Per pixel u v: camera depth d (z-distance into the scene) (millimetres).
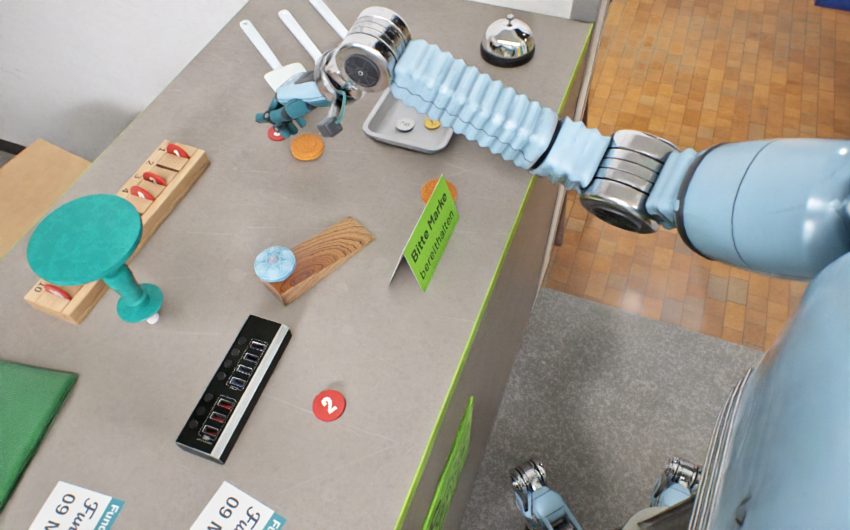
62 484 579
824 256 477
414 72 638
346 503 559
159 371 644
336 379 631
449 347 648
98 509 563
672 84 2274
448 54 656
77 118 1827
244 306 687
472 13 1001
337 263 707
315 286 699
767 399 393
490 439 1522
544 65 916
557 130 663
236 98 899
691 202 567
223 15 1268
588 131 657
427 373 631
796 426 336
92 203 575
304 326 669
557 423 1539
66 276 528
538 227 1094
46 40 1573
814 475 302
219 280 709
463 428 809
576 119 1224
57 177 1382
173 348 660
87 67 1599
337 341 657
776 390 382
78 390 635
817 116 2145
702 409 1546
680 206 579
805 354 361
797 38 2404
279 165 815
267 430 602
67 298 673
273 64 926
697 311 1710
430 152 803
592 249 1849
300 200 777
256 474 577
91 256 539
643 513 815
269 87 910
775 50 2366
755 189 509
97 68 1586
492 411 1343
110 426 611
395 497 560
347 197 777
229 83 919
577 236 1879
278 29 996
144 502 566
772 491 327
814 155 484
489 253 717
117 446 598
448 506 930
